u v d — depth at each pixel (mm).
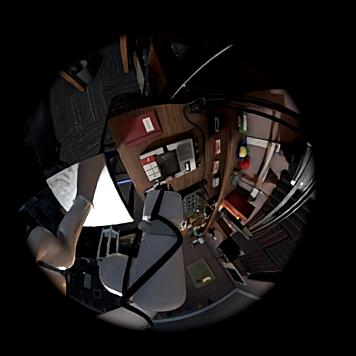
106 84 318
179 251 79
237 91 112
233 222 233
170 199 187
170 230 104
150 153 250
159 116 235
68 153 524
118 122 200
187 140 266
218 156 425
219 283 446
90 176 218
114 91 422
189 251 1323
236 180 339
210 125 306
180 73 92
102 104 460
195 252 1258
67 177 170
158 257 64
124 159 275
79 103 294
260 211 246
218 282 475
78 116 384
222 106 127
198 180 462
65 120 296
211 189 570
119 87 412
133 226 1617
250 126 200
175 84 150
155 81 214
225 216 278
